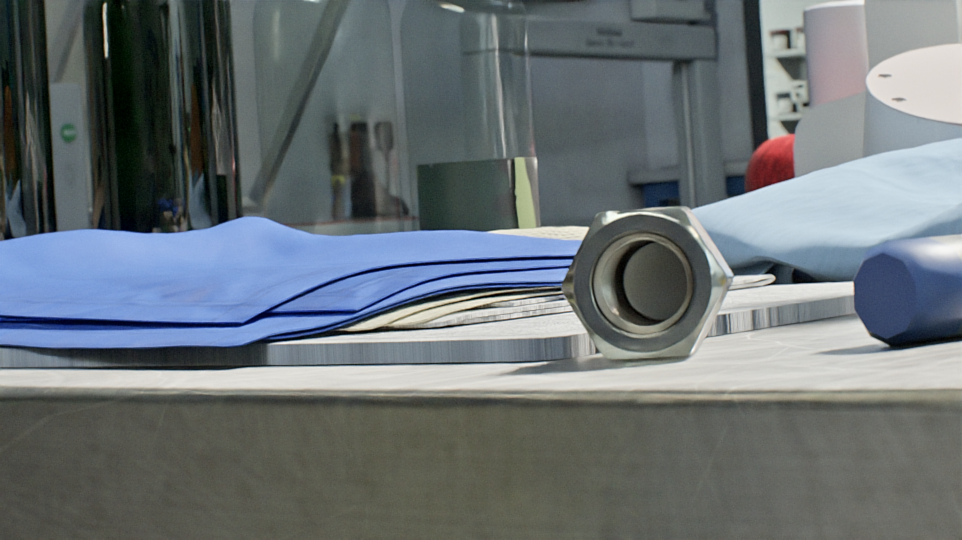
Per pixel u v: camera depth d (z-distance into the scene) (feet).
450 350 1.197
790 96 34.800
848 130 3.248
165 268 1.765
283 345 1.274
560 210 16.590
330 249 1.876
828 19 4.008
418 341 1.211
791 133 35.015
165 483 1.126
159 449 1.129
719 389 0.902
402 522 1.014
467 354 1.190
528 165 2.727
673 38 15.903
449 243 1.799
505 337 1.187
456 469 0.991
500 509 0.974
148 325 1.410
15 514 1.215
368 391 1.034
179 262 1.808
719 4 18.499
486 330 1.285
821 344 1.145
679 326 1.106
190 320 1.379
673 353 1.108
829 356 1.046
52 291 1.535
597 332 1.116
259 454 1.078
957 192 2.101
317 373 1.180
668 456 0.912
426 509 1.004
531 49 14.598
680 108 16.247
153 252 1.813
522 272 1.523
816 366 0.985
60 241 1.752
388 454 1.019
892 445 0.839
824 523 0.860
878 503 0.844
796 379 0.917
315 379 1.129
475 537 0.984
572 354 1.170
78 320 1.463
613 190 17.135
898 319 1.080
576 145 16.800
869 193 2.009
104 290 1.508
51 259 1.718
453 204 2.698
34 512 1.203
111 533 1.157
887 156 2.125
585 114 16.916
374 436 1.025
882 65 2.695
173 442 1.121
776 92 35.575
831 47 4.005
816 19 4.033
